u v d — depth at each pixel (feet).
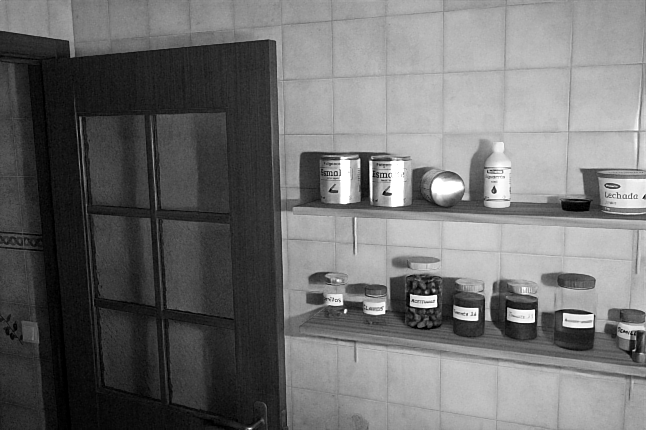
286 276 6.058
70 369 6.716
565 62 4.835
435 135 5.305
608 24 4.685
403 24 5.281
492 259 5.263
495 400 5.422
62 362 6.898
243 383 5.625
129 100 5.805
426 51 5.237
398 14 5.287
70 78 6.125
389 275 5.644
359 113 5.541
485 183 4.817
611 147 4.793
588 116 4.825
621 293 4.909
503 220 4.443
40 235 7.254
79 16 6.595
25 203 7.277
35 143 6.657
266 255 5.318
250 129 5.222
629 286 4.879
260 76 5.106
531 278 5.160
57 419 7.141
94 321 6.458
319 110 5.685
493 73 5.054
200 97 5.419
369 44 5.419
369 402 5.898
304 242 5.931
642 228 4.102
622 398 5.014
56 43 6.402
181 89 5.504
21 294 7.509
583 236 4.960
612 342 4.765
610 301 4.948
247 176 5.300
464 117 5.192
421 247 5.493
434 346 4.843
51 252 6.733
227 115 5.323
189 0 6.052
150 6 6.235
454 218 4.577
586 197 4.911
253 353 5.526
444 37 5.164
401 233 5.543
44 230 6.782
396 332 5.079
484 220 4.495
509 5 4.937
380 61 5.402
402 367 5.719
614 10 4.656
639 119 4.694
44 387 7.579
